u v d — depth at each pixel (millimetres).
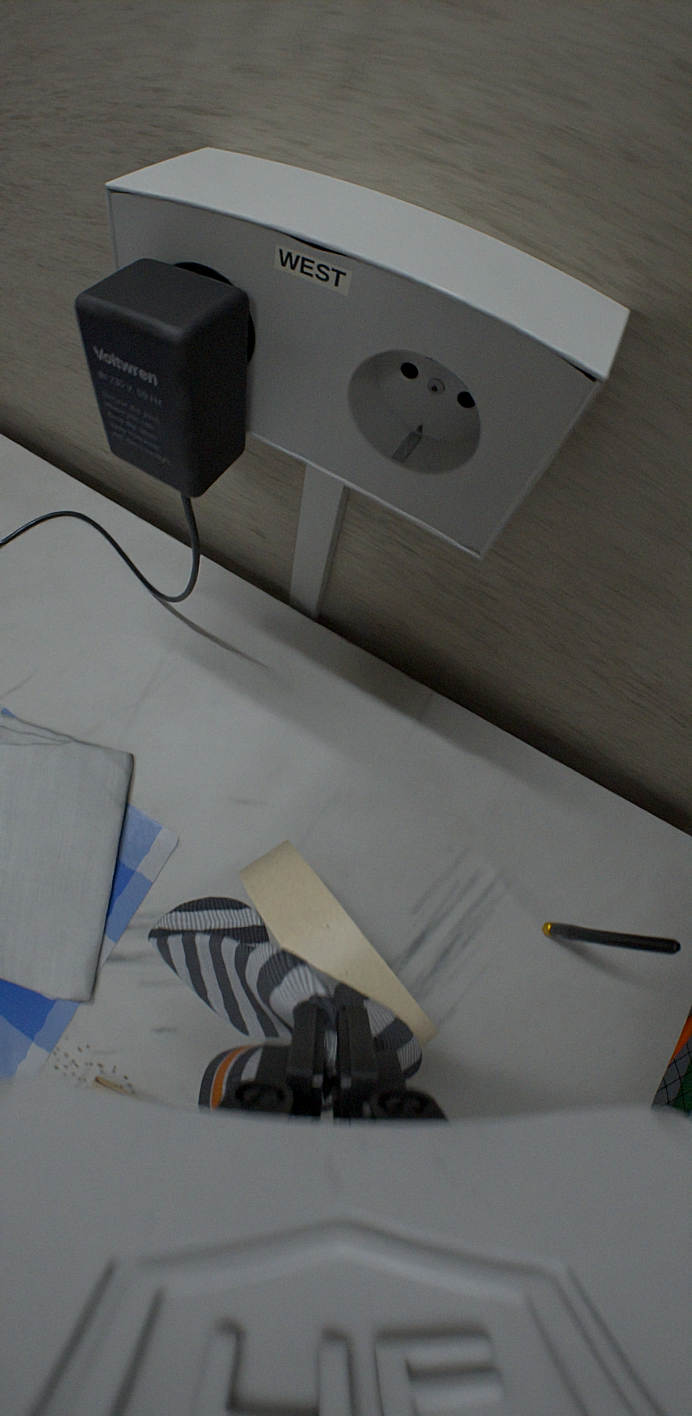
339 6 74
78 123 122
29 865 223
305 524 261
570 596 227
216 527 334
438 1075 227
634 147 82
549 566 219
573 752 346
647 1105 230
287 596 365
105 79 104
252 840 265
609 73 69
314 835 273
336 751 295
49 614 289
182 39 89
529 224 112
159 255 121
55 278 201
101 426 298
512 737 320
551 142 90
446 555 247
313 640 319
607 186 94
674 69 61
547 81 77
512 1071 233
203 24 84
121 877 240
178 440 137
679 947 172
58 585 298
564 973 263
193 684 293
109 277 111
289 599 339
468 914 270
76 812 240
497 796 302
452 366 116
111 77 103
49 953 204
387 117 100
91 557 310
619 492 171
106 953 221
